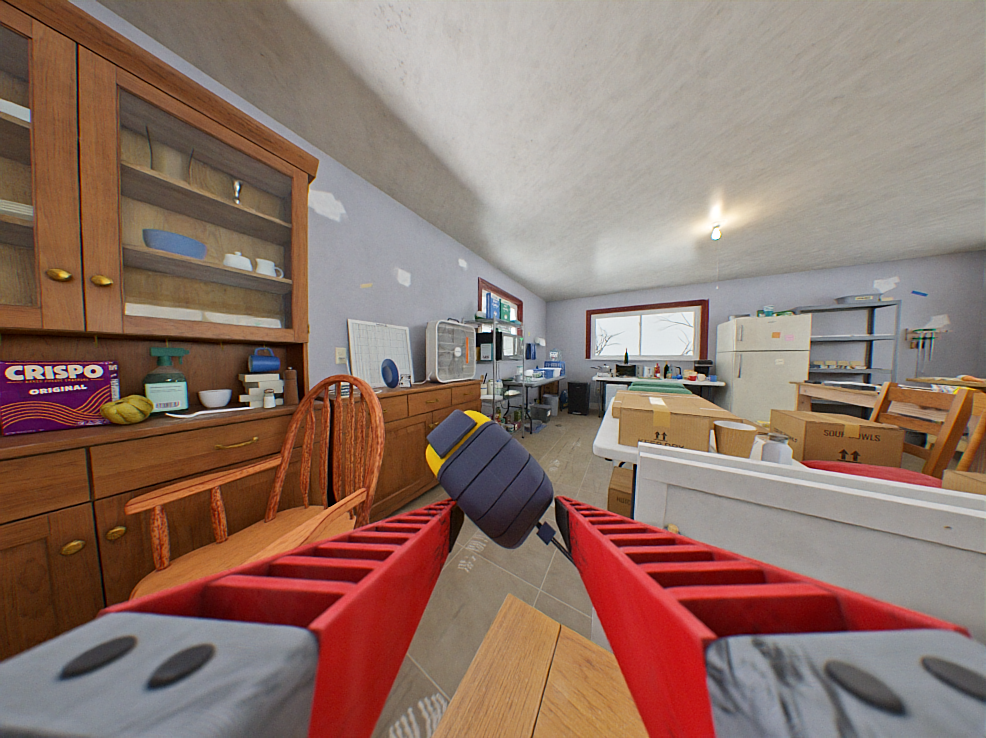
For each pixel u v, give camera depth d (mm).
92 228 595
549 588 955
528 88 1015
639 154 1349
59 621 519
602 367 3972
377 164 1436
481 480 91
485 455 96
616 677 189
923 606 312
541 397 4761
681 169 1446
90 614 553
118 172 626
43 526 504
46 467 508
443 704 610
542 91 1026
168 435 666
